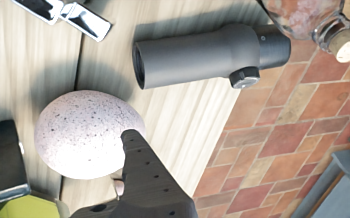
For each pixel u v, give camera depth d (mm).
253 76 310
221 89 381
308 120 2017
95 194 421
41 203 359
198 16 315
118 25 295
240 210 2409
